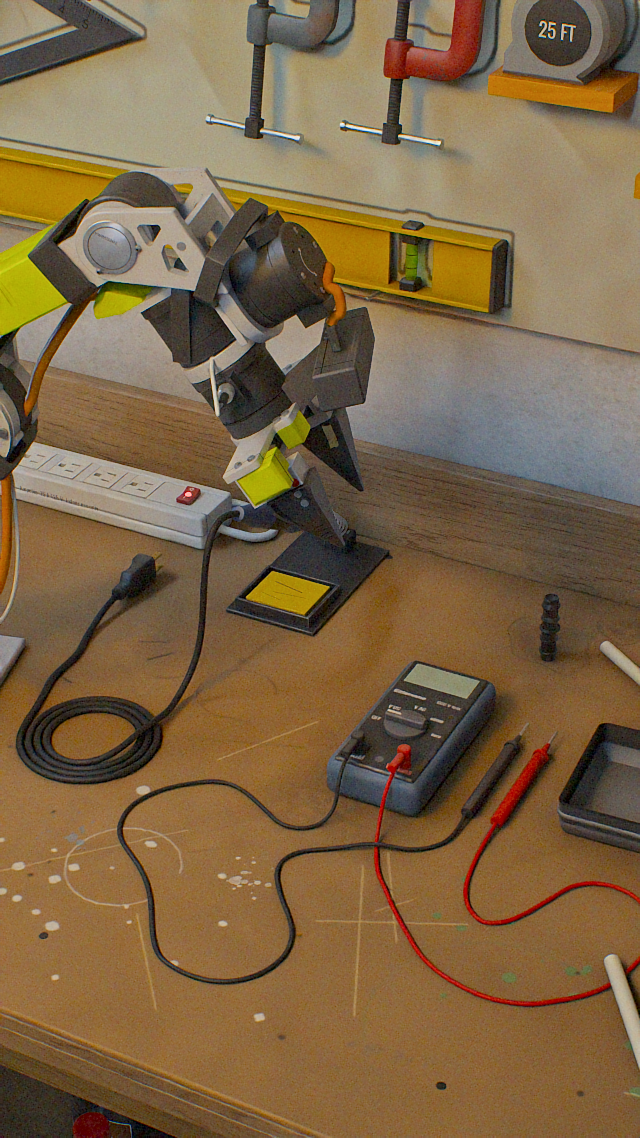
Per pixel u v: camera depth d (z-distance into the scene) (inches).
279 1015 49.92
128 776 58.33
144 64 65.26
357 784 56.66
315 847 55.48
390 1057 48.66
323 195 64.45
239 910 53.28
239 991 50.66
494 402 66.12
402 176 62.70
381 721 58.30
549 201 60.67
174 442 71.92
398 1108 47.25
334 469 54.32
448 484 66.98
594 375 63.78
